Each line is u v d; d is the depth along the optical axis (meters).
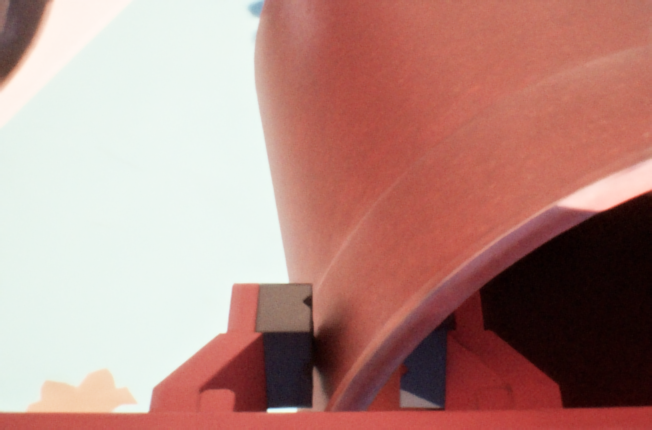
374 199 0.275
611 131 0.241
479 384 0.246
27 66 0.531
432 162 0.261
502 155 0.250
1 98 0.540
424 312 0.234
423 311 0.234
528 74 0.268
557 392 0.235
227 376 0.245
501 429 0.216
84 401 0.881
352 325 0.258
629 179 0.225
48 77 0.541
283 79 0.342
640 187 0.227
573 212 0.227
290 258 0.318
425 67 0.287
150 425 0.219
